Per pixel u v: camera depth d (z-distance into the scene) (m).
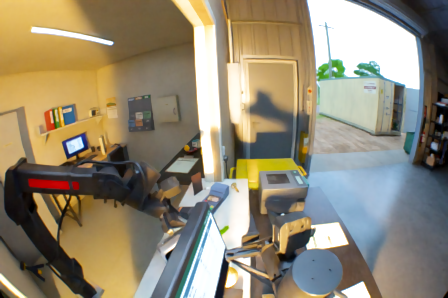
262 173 0.856
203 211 0.279
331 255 0.122
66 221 1.472
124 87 2.484
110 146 2.652
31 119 1.109
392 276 0.527
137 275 1.045
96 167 0.278
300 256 0.132
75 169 0.232
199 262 0.207
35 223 0.137
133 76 2.405
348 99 6.657
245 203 0.749
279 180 0.770
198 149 1.834
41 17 0.339
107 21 0.932
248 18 2.001
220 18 1.007
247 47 2.230
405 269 0.478
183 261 0.174
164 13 1.127
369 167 2.629
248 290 0.330
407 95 3.740
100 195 0.255
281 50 2.178
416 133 2.061
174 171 1.318
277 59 2.237
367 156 3.162
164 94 2.464
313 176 2.694
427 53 1.242
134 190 0.312
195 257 0.202
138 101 2.539
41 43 0.617
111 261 1.121
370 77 4.573
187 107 2.497
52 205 1.401
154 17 1.160
